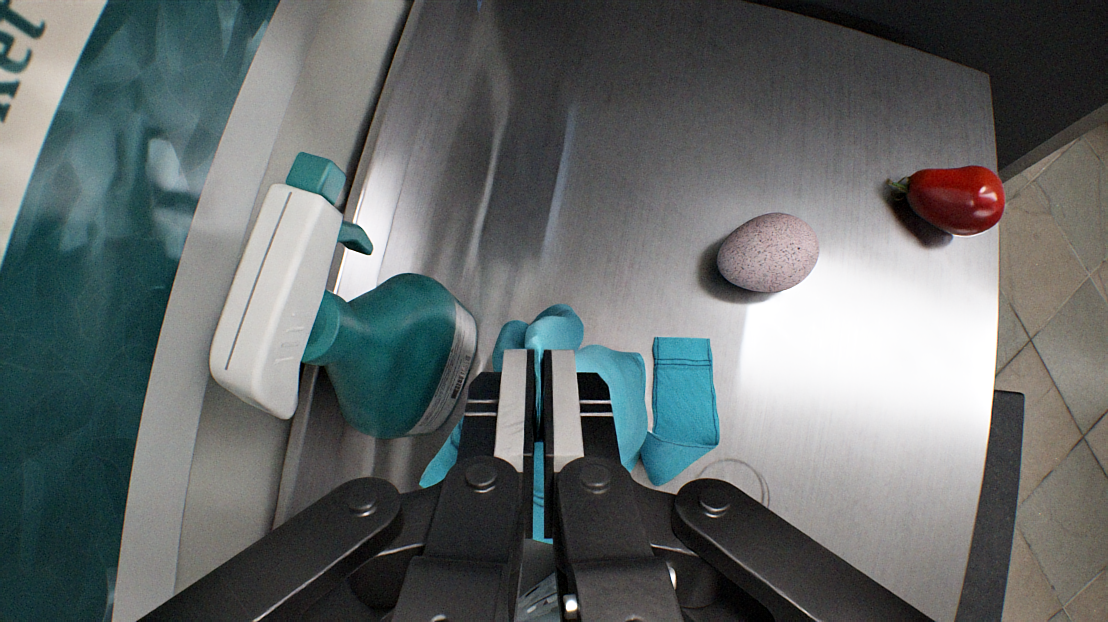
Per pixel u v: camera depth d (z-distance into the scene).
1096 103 0.536
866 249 0.454
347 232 0.231
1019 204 1.359
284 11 0.270
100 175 0.146
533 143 0.482
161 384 0.239
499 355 0.171
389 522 0.083
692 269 0.458
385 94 0.421
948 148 0.465
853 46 0.486
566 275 0.462
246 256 0.194
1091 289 1.306
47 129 0.122
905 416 0.429
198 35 0.172
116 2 0.132
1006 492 0.956
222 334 0.191
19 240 0.121
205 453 0.305
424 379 0.341
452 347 0.372
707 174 0.471
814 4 0.559
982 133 0.466
